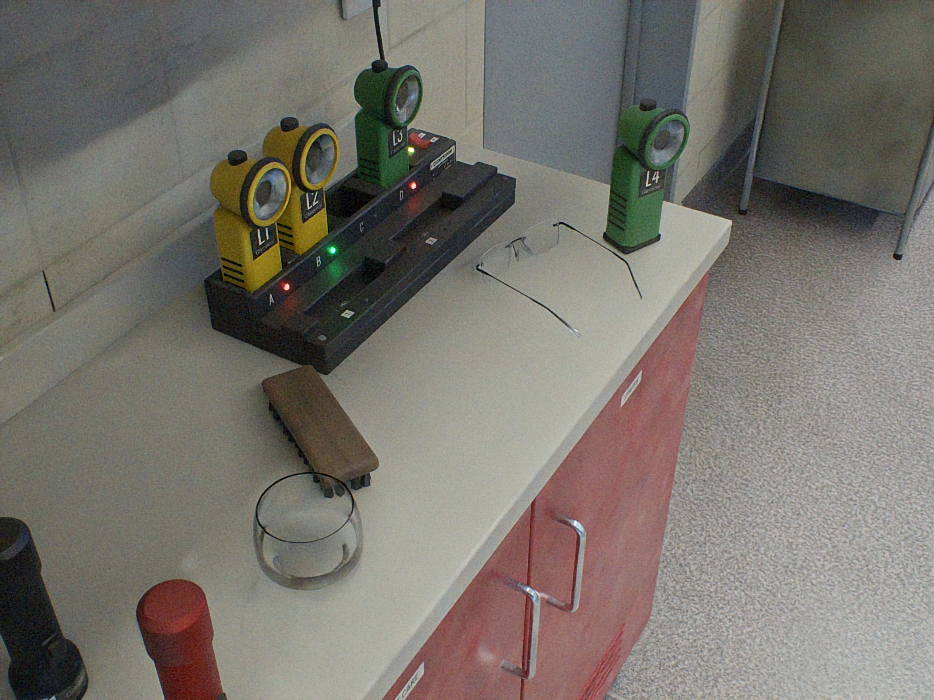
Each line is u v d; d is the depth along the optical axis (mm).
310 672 877
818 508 2244
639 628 1836
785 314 2751
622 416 1308
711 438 2403
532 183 1468
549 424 1103
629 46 2685
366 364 1175
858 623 2023
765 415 2461
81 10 1038
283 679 872
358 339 1189
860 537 2184
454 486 1036
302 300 1199
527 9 2177
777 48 2806
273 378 1094
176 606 709
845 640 1994
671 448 1596
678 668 1946
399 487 1035
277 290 1184
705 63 2758
